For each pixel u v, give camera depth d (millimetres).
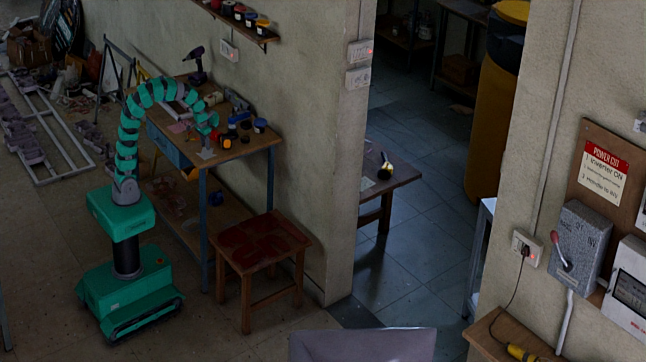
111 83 6267
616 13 2333
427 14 7592
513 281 2974
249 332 3986
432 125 6486
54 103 6083
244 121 4262
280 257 3910
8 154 5294
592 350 2709
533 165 2761
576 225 2520
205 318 4051
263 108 4317
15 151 5342
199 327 3983
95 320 3923
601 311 2517
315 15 3695
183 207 4571
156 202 4607
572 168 2593
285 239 4045
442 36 7715
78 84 6337
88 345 3755
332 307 4255
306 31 3789
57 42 6884
